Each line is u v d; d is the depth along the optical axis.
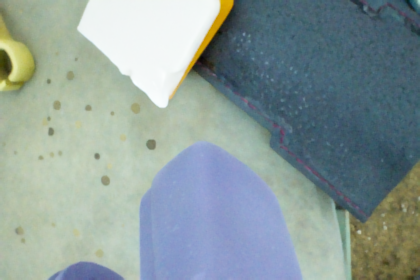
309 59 0.138
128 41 0.135
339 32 0.136
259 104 0.149
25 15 0.176
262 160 0.157
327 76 0.137
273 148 0.150
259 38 0.142
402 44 0.133
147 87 0.137
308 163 0.148
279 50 0.141
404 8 0.132
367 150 0.138
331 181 0.146
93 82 0.171
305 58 0.139
